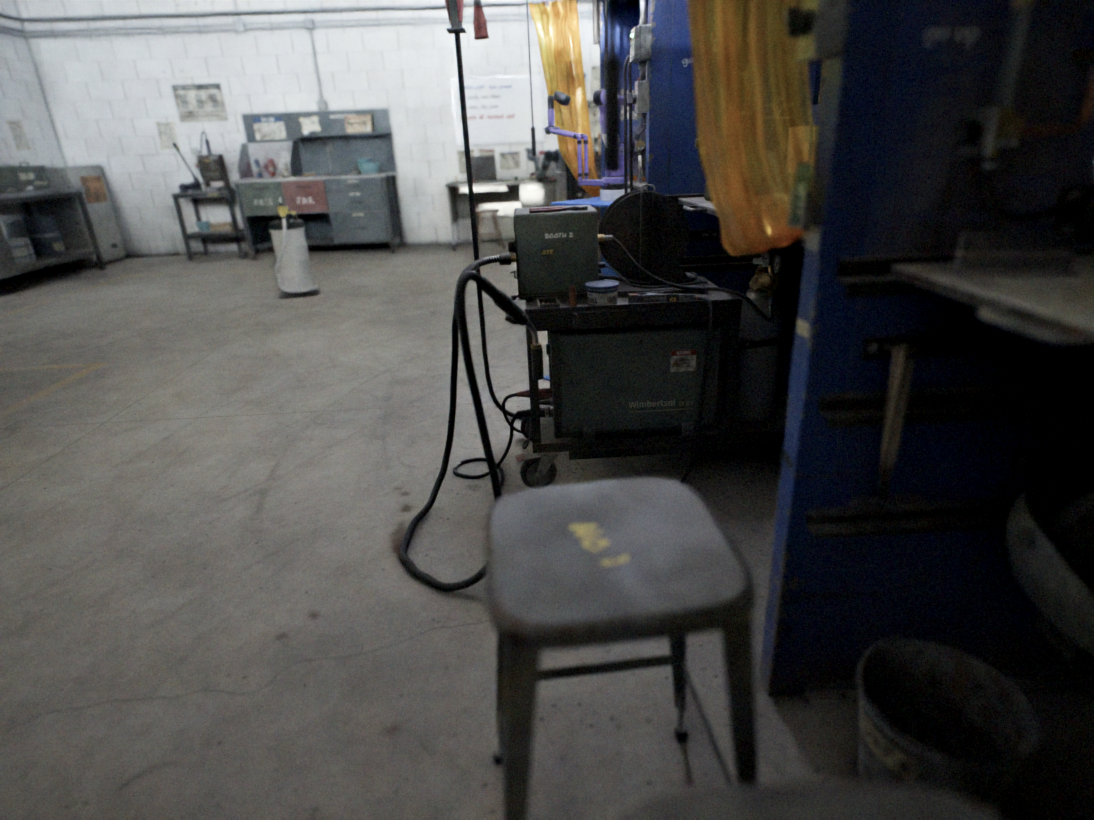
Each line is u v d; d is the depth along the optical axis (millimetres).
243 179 7229
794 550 1195
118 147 7610
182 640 1561
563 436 2161
